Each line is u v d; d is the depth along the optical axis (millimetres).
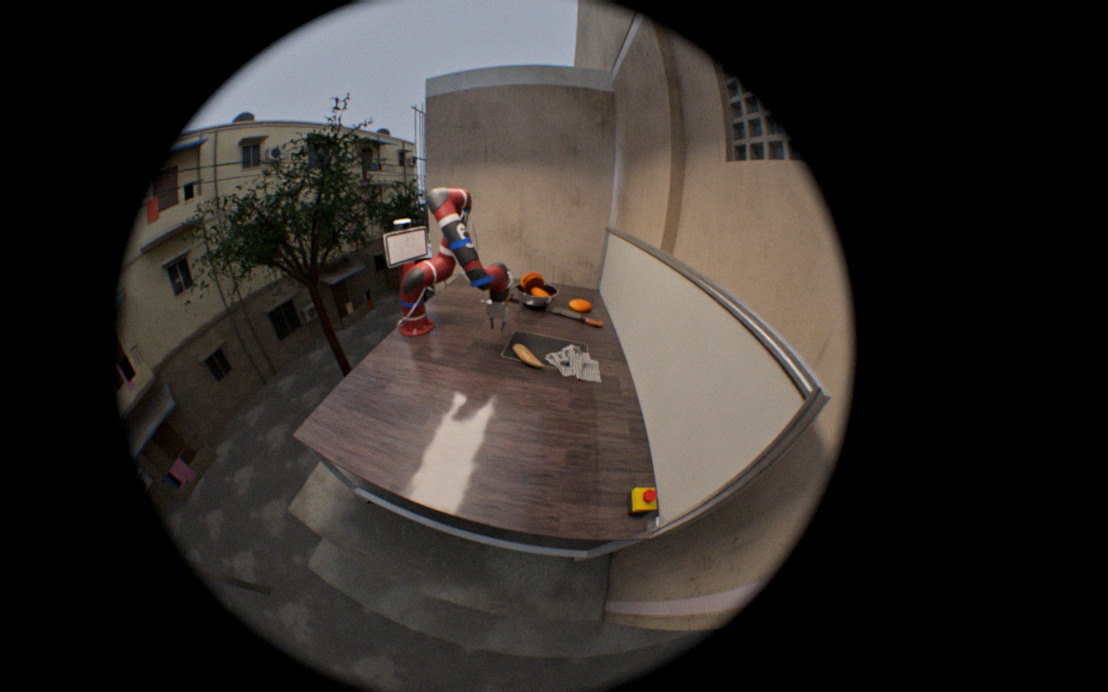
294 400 5535
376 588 2061
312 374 6563
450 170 1914
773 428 170
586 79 1007
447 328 1310
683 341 560
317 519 931
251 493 2877
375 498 950
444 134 1684
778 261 238
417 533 982
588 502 519
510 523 491
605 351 1114
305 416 5101
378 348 1151
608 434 708
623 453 637
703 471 336
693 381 479
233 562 1270
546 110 1341
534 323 1352
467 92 1354
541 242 2135
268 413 4965
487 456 669
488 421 783
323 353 7566
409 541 936
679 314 594
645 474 558
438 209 817
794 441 108
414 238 1058
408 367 1026
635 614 337
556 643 1289
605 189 1652
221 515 2009
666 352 663
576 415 790
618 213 1546
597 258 2055
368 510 1059
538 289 1481
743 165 251
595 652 960
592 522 466
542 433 734
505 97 1335
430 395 885
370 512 1051
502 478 605
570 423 762
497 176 1860
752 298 365
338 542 846
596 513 487
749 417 243
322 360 7210
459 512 518
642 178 979
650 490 448
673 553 402
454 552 904
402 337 1237
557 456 657
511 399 868
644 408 761
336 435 698
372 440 699
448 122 1596
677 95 367
